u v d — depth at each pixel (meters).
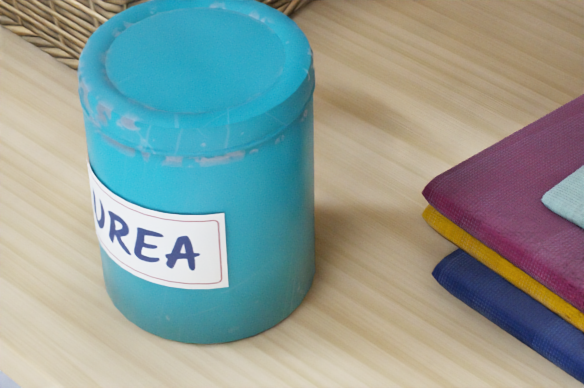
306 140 0.561
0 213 0.647
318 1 0.758
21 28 0.730
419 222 0.639
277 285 0.584
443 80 0.709
